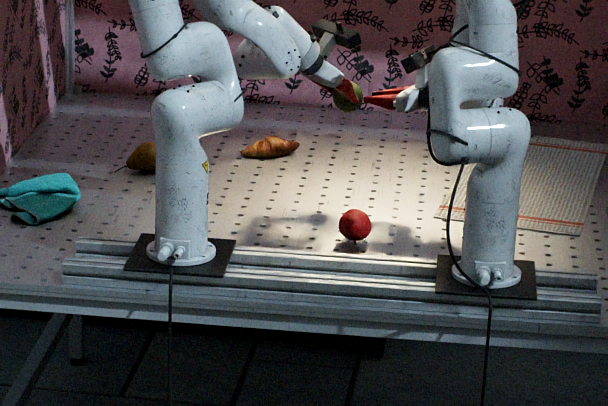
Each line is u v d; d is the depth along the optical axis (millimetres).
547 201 3652
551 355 4668
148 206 3538
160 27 3041
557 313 3064
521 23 4121
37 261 3235
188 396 4356
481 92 2991
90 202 3546
